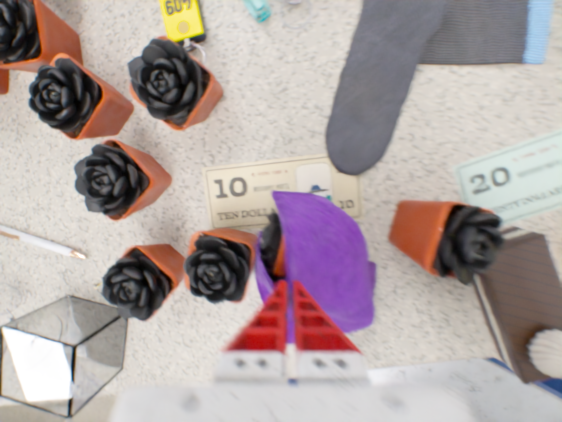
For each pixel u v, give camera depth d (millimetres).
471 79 264
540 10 246
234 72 292
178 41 283
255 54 287
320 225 231
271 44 284
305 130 290
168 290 268
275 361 126
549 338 235
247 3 277
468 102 267
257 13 270
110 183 251
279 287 193
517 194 271
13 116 332
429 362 304
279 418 99
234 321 328
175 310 336
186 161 311
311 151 292
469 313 292
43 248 350
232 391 109
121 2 298
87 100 248
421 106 273
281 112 291
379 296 302
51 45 268
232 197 308
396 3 244
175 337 341
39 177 338
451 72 265
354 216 293
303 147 292
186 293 332
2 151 340
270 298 179
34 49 254
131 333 349
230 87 294
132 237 331
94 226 336
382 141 276
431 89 270
